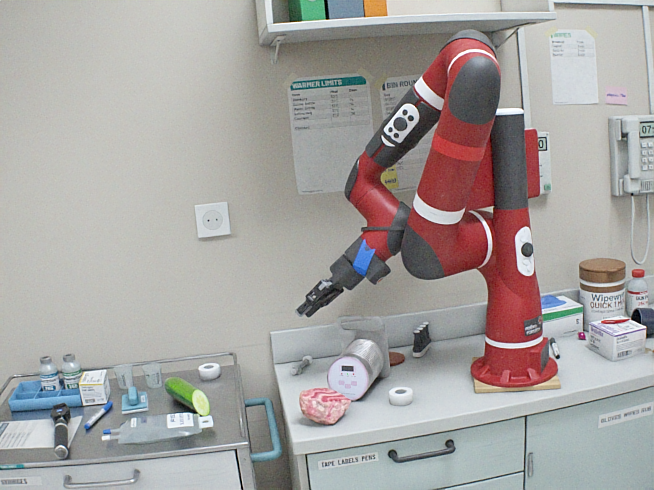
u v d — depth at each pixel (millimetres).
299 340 1833
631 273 1976
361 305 1862
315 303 1592
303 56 1720
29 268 1710
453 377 1640
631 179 1828
